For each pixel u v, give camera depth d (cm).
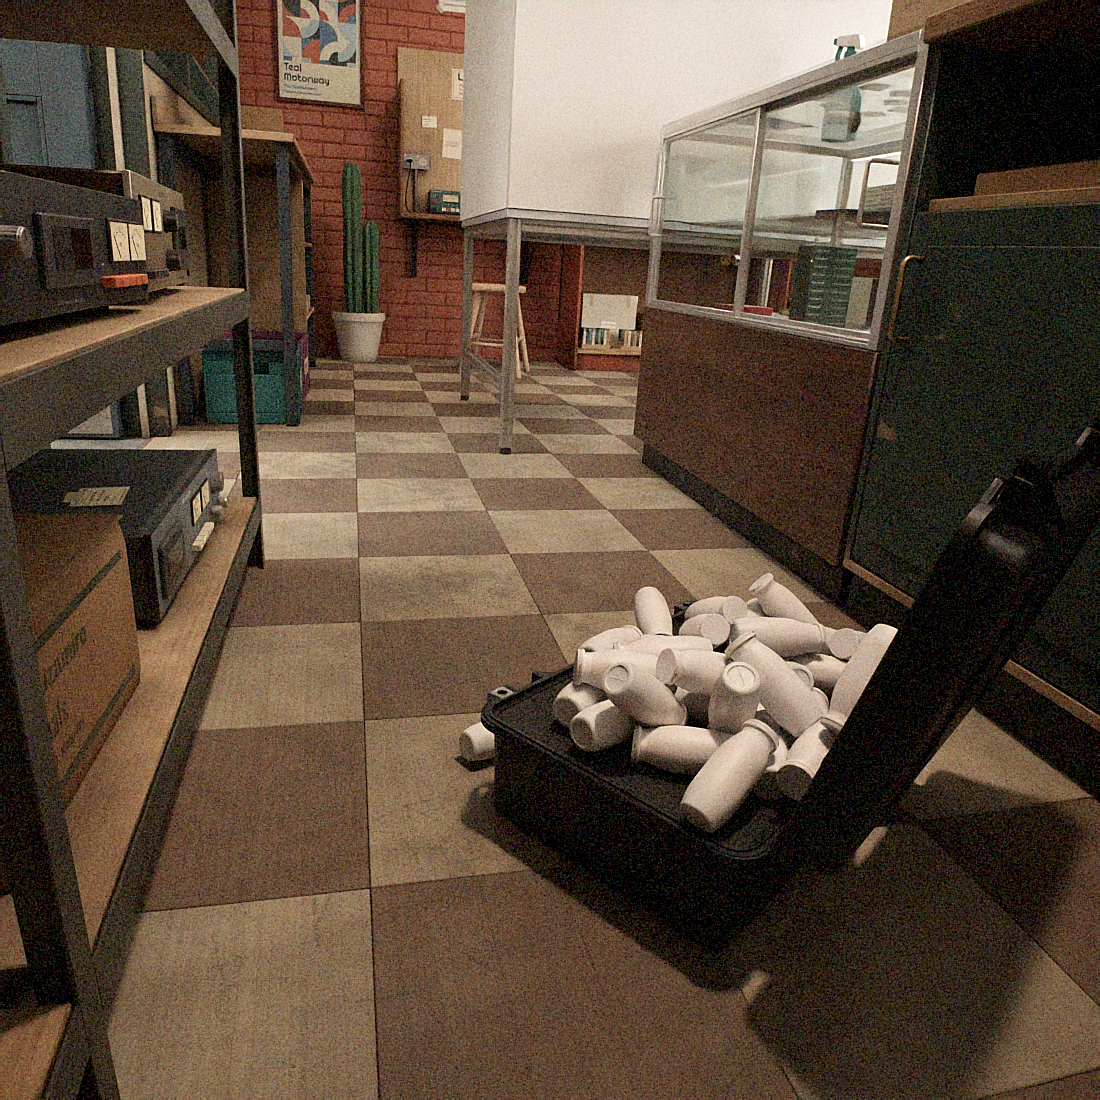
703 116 193.7
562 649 126.1
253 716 102.5
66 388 48.0
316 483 206.7
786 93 156.5
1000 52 117.4
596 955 70.0
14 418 40.4
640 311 499.3
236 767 92.3
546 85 216.2
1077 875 82.9
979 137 121.2
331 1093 56.7
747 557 172.4
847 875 81.3
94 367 53.3
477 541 171.6
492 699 85.7
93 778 66.6
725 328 185.4
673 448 217.5
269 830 82.6
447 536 173.5
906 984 68.7
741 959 70.5
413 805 88.0
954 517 115.6
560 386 397.0
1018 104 120.8
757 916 75.4
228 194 129.2
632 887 74.9
